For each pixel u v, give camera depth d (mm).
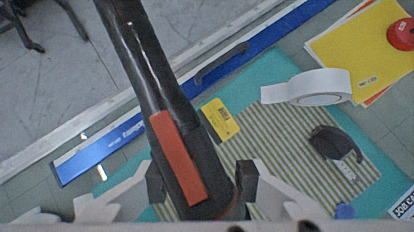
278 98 395
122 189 71
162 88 79
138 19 80
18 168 408
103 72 1441
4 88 1444
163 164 76
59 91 1420
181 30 1497
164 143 69
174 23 1515
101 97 1395
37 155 413
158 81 79
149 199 85
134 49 77
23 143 1340
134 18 78
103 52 1481
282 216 64
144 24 82
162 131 69
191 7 1543
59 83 1435
